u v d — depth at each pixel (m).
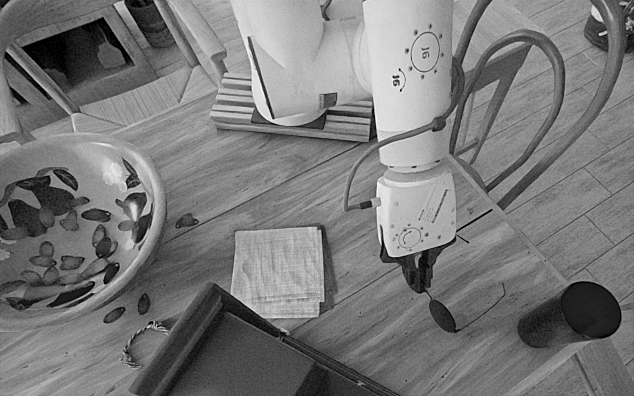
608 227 1.427
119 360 0.467
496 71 1.028
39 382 0.456
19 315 0.397
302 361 0.259
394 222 0.368
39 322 0.381
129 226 0.492
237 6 0.417
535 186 1.495
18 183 0.475
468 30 0.729
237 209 0.552
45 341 0.476
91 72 1.579
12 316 0.393
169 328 0.484
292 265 0.509
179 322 0.248
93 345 0.474
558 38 1.828
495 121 1.622
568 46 1.807
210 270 0.515
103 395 0.451
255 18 0.290
